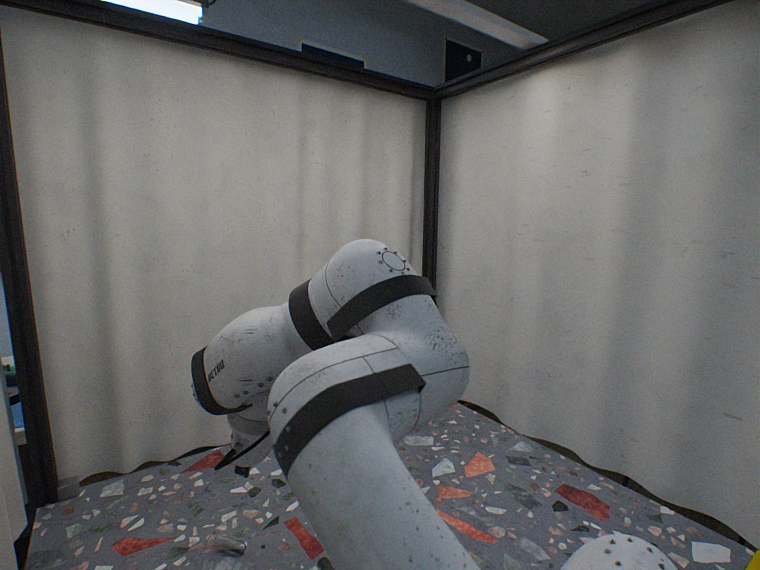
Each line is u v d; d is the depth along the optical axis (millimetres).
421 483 749
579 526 641
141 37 699
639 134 688
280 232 892
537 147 843
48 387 687
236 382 380
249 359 366
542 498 708
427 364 284
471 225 1025
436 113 1050
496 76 868
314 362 245
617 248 733
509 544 605
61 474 712
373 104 994
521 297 905
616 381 761
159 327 772
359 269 321
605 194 752
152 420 796
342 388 227
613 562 227
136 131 717
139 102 712
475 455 842
